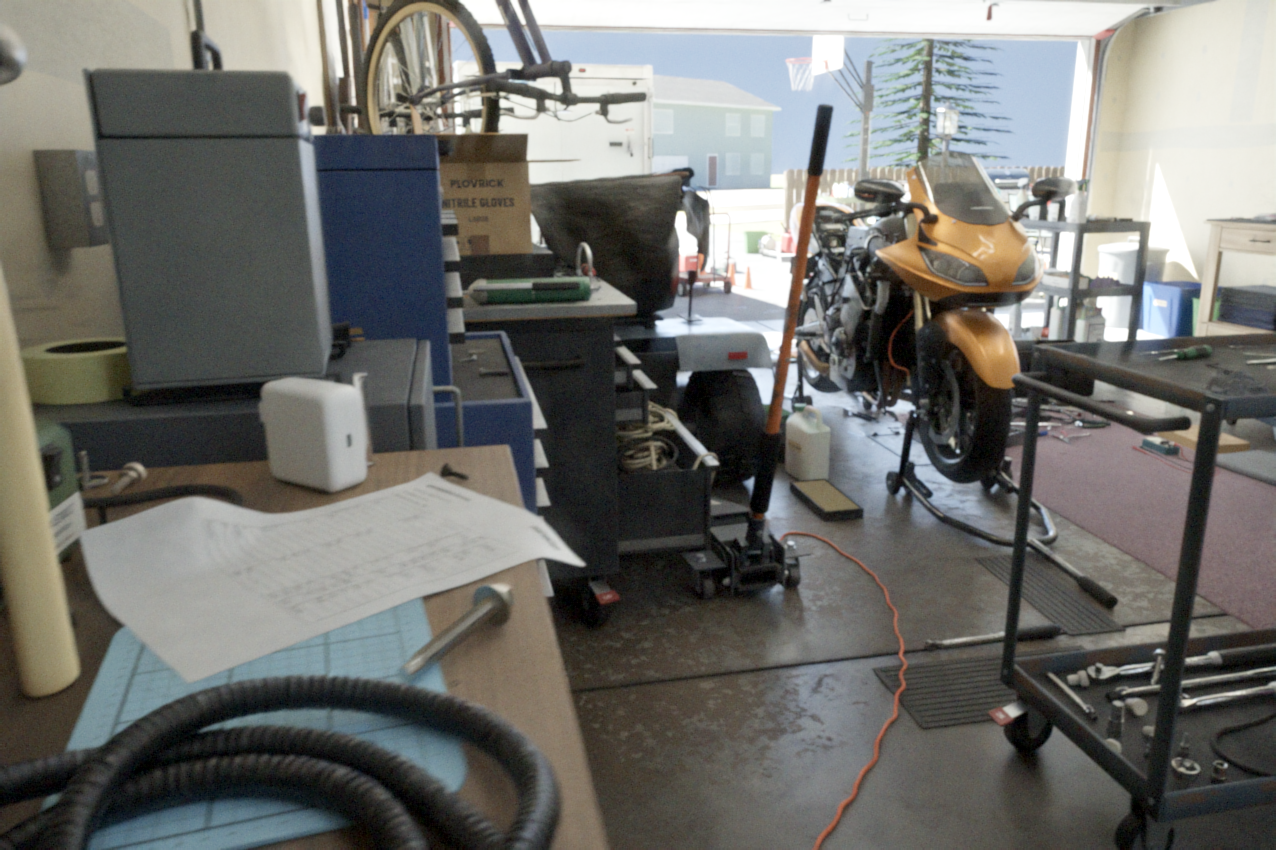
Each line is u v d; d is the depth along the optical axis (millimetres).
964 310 3278
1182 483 3564
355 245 1365
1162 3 6236
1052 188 3220
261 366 955
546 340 2252
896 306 3556
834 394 5058
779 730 2027
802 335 4242
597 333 2273
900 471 3460
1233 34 6384
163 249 904
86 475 833
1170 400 1459
